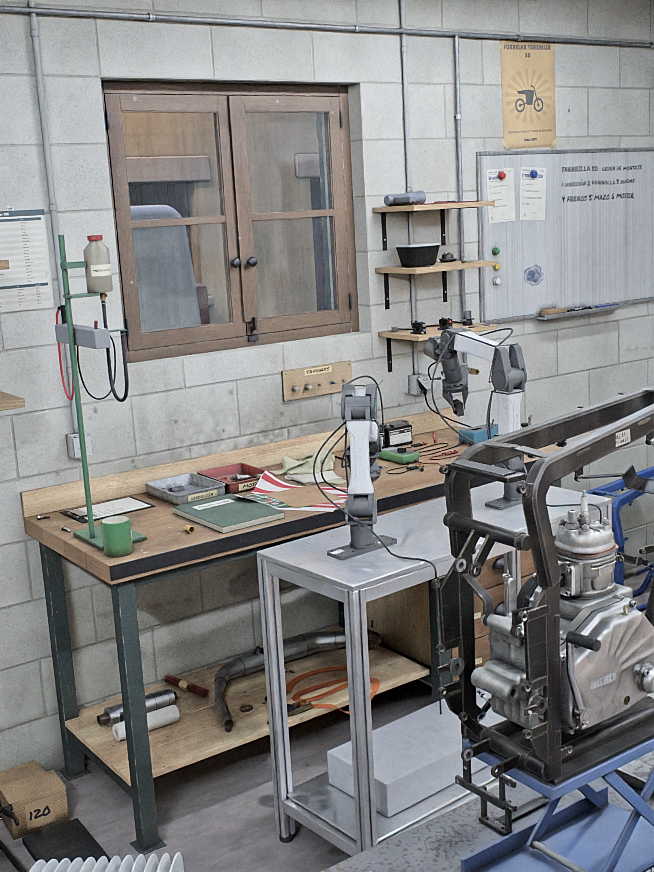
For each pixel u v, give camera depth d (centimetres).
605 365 487.3
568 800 224.8
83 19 328.0
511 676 180.7
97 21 330.6
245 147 372.7
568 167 453.9
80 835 317.2
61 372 314.7
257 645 398.4
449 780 307.9
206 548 303.3
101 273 293.2
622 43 460.2
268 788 341.0
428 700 394.8
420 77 404.5
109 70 335.0
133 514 334.8
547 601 170.9
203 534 310.1
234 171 371.6
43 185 328.2
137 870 262.1
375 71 392.4
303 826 319.1
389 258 408.2
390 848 211.5
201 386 369.4
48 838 316.6
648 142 482.7
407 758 304.8
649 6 470.6
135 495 357.4
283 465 376.2
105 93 343.0
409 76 401.5
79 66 329.3
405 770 298.5
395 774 296.7
